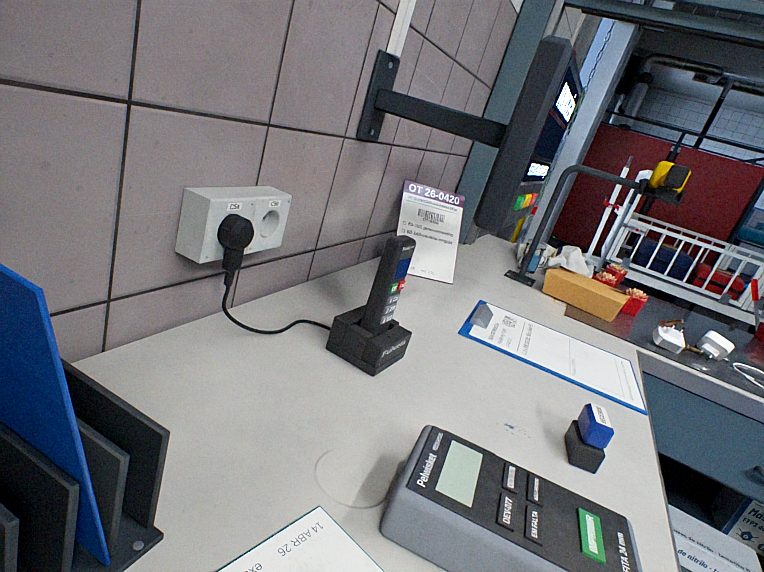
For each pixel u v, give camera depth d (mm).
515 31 1350
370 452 486
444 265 1093
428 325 834
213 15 469
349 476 447
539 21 1320
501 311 1006
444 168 1324
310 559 354
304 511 396
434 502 374
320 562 354
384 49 780
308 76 636
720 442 1025
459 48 1064
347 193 871
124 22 397
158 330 580
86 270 459
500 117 1412
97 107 405
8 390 254
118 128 429
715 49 6863
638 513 523
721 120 10890
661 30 5301
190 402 477
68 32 364
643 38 7188
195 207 522
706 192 5744
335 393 563
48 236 413
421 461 410
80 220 433
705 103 10950
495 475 422
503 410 641
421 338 776
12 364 235
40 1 340
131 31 405
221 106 524
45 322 197
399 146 992
